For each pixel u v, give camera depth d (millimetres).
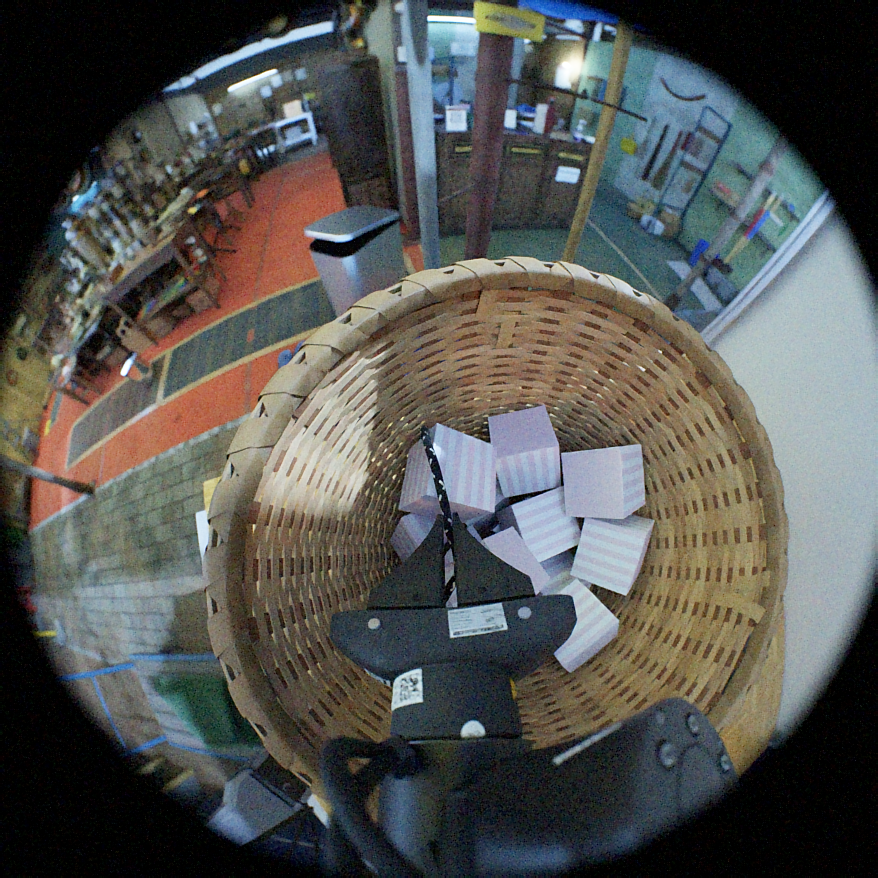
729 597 128
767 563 104
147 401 1405
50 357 1445
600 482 223
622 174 2332
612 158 2287
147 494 1182
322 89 664
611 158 2301
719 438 163
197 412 1371
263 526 136
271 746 66
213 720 588
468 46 1220
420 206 571
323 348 134
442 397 263
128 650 784
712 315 1744
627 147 1931
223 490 108
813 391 227
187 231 1146
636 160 1985
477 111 414
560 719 153
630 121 1605
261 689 83
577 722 143
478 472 232
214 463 1267
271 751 64
